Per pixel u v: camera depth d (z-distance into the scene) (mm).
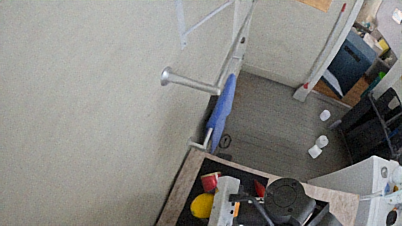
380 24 1980
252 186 622
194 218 560
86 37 127
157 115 354
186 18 321
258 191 587
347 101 1884
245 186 624
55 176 122
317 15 1098
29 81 78
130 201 325
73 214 149
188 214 568
